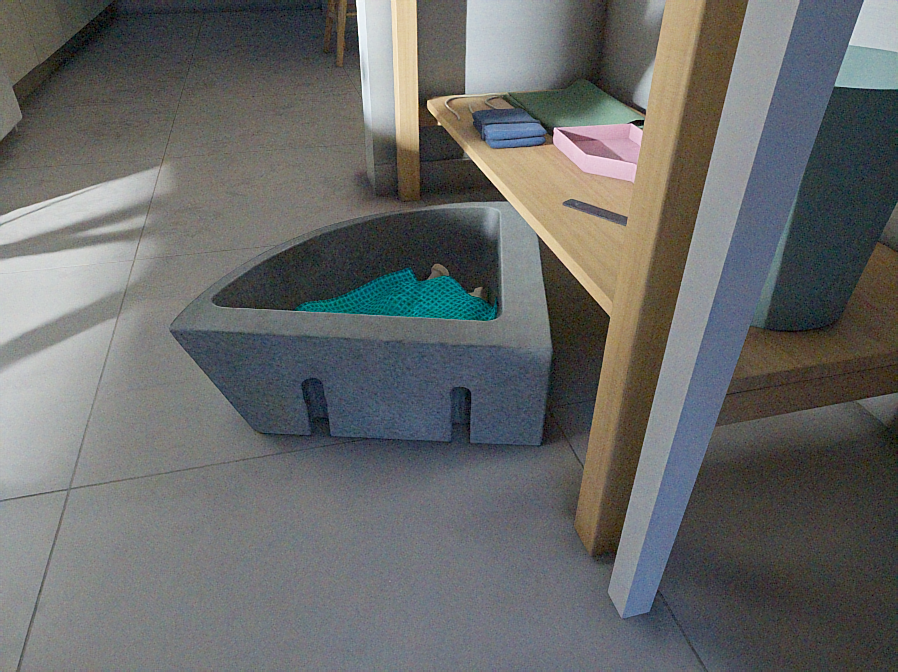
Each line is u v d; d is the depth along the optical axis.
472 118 1.282
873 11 0.814
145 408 0.888
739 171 0.386
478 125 1.189
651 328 0.534
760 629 0.627
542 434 0.821
